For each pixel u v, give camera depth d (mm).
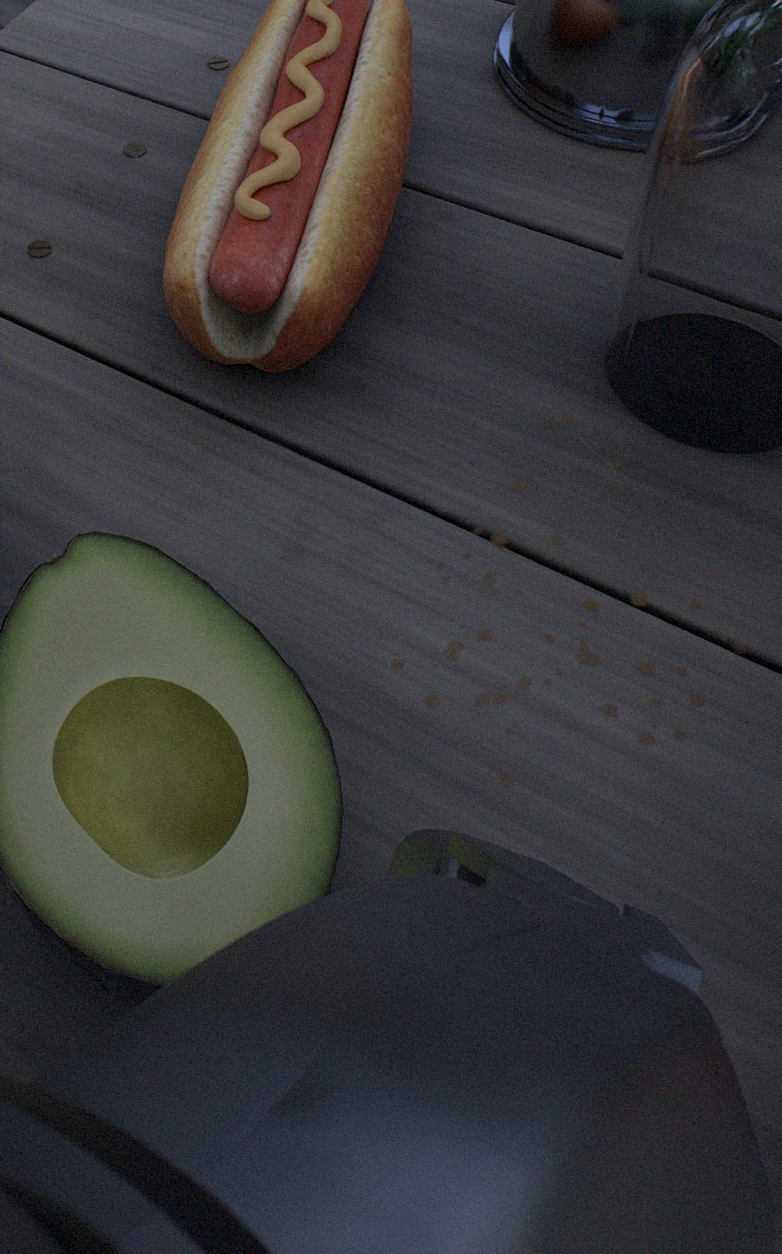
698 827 268
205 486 341
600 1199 84
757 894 258
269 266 330
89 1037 253
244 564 323
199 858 251
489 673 297
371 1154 82
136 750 271
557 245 390
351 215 350
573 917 147
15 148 449
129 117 454
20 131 455
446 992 98
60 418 362
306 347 342
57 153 444
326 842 238
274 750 253
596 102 414
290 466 343
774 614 300
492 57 458
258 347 353
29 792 252
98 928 231
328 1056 90
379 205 365
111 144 445
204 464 346
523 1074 90
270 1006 95
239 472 343
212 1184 80
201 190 359
